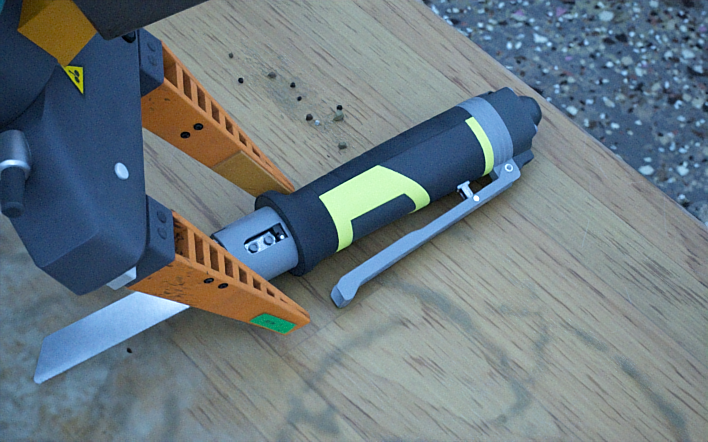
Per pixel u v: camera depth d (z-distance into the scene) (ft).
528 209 2.276
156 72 2.014
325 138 2.339
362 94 2.397
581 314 2.168
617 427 2.061
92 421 2.028
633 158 6.396
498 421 2.058
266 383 2.076
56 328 2.112
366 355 2.110
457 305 2.167
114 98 1.871
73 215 1.757
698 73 6.704
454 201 2.278
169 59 2.067
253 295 1.986
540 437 2.046
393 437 2.035
